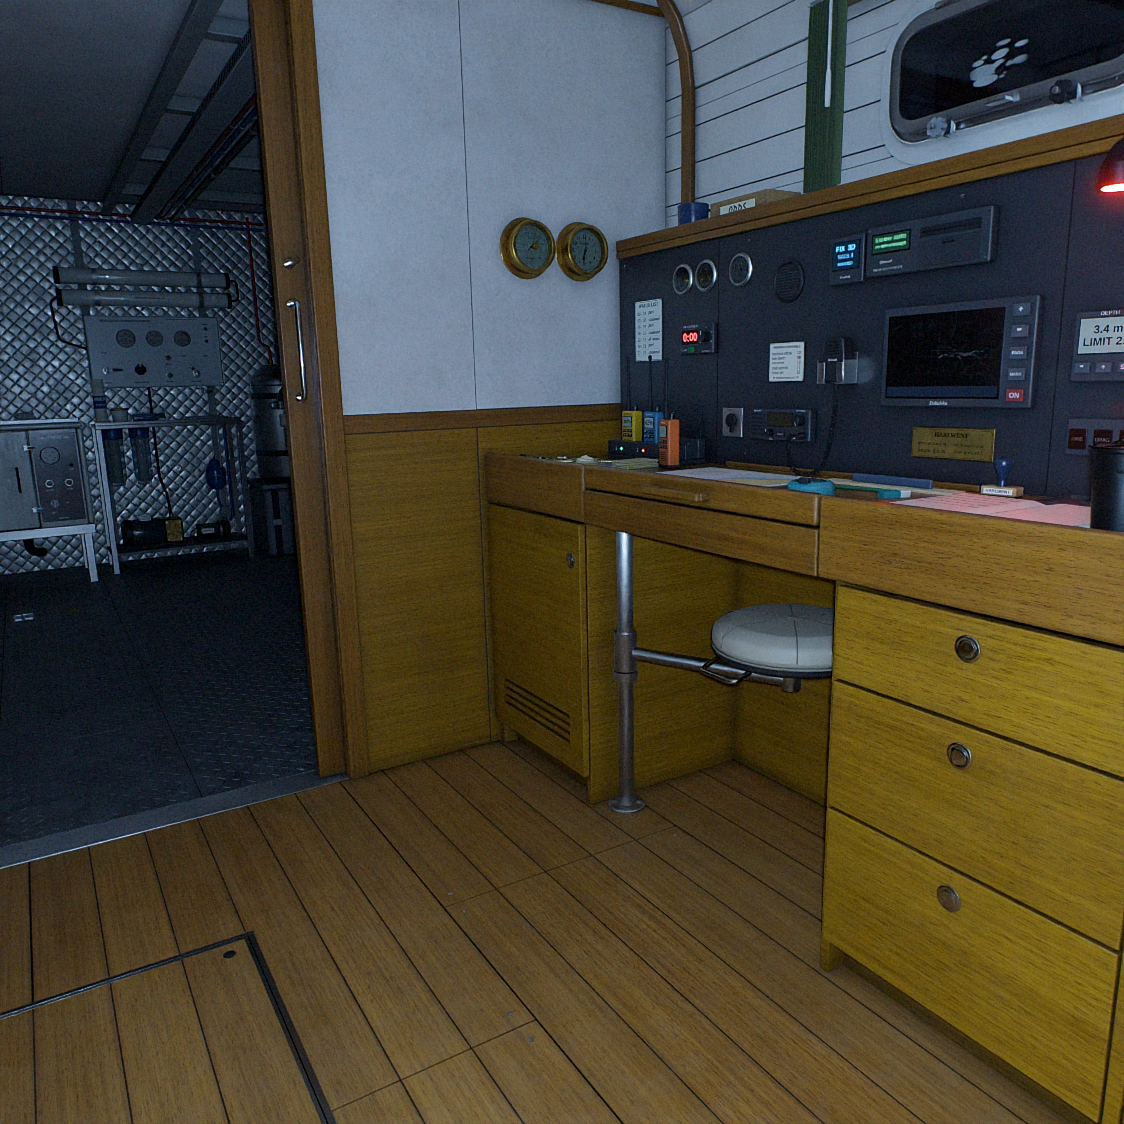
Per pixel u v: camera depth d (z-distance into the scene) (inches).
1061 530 41.62
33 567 199.26
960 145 68.76
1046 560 42.38
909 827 51.44
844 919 56.86
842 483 69.14
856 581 52.48
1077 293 56.52
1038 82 61.70
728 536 61.68
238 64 101.73
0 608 166.66
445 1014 56.95
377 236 83.49
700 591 87.30
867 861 54.55
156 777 92.54
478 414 92.00
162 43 106.45
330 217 80.96
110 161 160.82
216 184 181.12
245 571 194.60
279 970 61.63
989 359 61.40
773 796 85.23
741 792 86.20
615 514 73.33
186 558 211.11
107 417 194.66
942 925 50.33
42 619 157.86
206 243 206.78
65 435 180.20
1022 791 45.00
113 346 196.16
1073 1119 47.49
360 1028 55.90
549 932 65.13
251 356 216.12
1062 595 41.93
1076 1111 47.28
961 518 46.01
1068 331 57.30
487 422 92.69
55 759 97.69
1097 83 59.07
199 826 82.14
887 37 73.23
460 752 97.10
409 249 85.30
